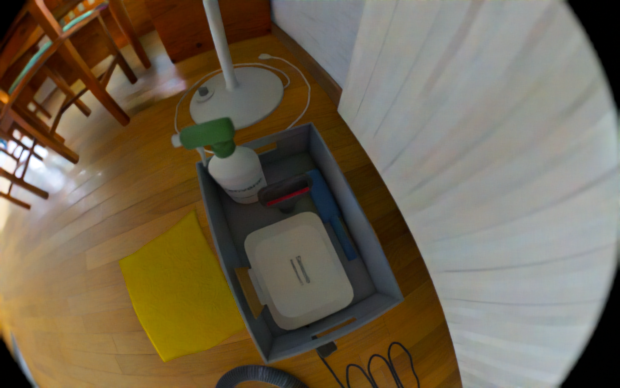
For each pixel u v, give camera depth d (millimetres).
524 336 63
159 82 628
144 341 284
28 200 384
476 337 135
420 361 283
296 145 444
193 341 304
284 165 468
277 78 583
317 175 438
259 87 545
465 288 160
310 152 467
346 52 405
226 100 517
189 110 549
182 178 455
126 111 568
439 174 174
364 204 439
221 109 511
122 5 332
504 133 86
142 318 308
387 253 396
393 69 177
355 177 465
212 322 328
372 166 479
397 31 137
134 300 324
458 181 150
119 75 707
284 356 227
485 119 103
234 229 407
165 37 535
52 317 214
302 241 372
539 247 66
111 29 709
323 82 562
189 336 308
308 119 532
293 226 385
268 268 350
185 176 457
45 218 368
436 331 313
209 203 336
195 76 625
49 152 509
